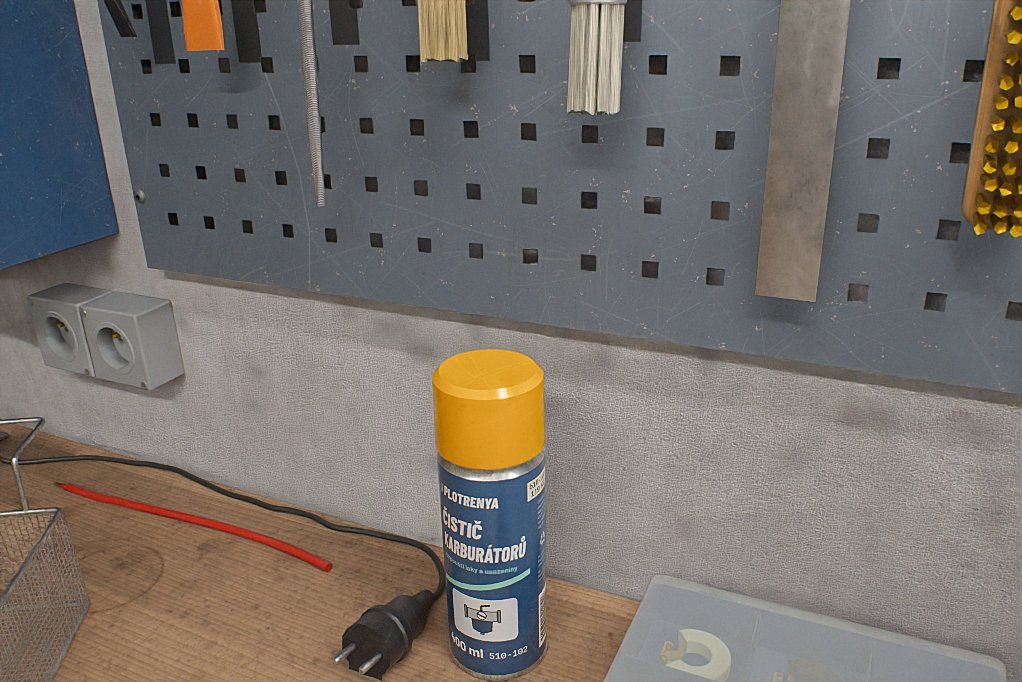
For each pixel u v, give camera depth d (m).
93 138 0.648
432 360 0.589
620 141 0.450
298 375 0.654
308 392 0.656
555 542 0.602
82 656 0.526
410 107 0.499
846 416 0.472
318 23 0.505
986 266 0.393
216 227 0.607
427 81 0.488
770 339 0.455
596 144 0.457
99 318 0.677
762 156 0.421
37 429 0.563
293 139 0.546
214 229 0.636
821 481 0.494
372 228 0.545
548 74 0.454
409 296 0.552
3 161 0.582
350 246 0.559
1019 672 0.482
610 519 0.573
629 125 0.445
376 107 0.510
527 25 0.449
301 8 0.460
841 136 0.401
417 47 0.482
